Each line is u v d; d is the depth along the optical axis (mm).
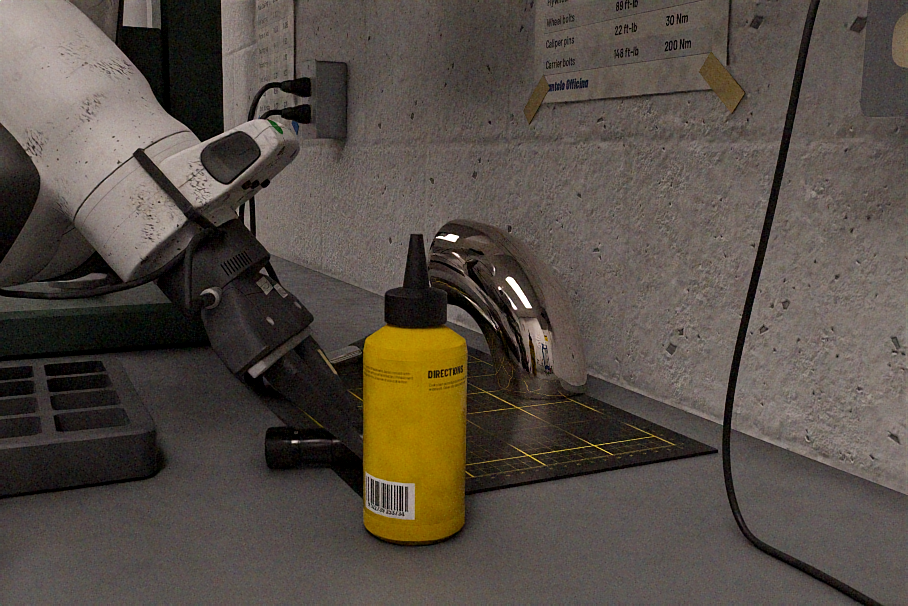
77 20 514
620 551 439
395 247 1205
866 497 515
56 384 634
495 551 437
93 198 497
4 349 813
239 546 438
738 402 648
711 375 671
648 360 737
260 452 578
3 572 406
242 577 406
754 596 395
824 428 579
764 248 437
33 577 402
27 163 495
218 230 505
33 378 632
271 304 533
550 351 707
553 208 852
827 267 570
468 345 920
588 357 814
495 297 721
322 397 518
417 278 438
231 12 1965
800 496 515
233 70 1976
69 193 504
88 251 610
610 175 770
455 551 437
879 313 538
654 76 706
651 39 707
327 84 1324
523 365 709
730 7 633
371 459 442
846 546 448
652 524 473
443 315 440
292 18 1555
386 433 432
